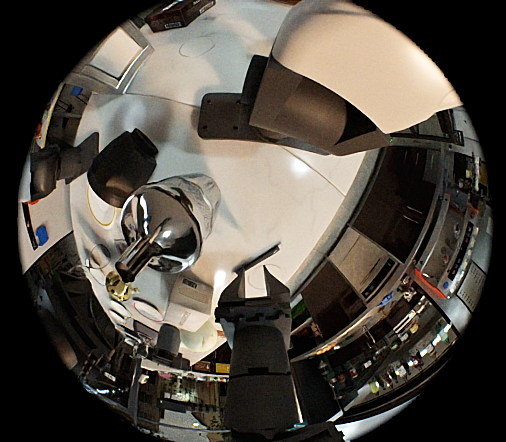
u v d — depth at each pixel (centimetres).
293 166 18.6
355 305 85.1
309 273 160.6
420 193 55.2
